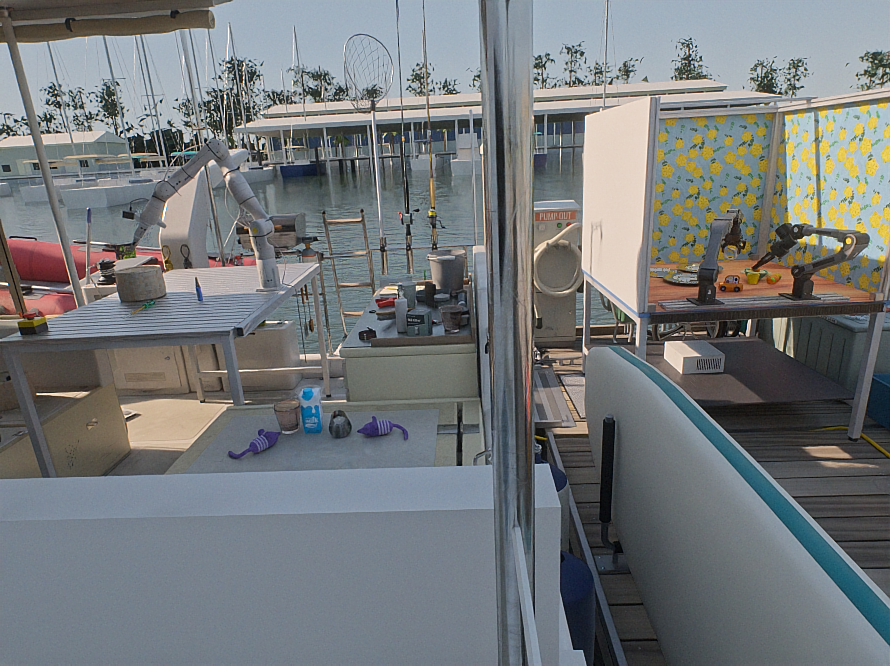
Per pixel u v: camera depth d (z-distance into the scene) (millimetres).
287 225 3597
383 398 2015
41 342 2090
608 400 2003
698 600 1248
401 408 1916
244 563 499
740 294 2771
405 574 497
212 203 3691
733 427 2983
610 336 4543
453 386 1991
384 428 1716
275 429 1811
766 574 960
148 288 2617
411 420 1821
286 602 511
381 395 2012
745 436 2884
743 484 1097
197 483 535
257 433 1791
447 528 480
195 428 3322
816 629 827
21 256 5182
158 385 3821
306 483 525
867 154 2637
